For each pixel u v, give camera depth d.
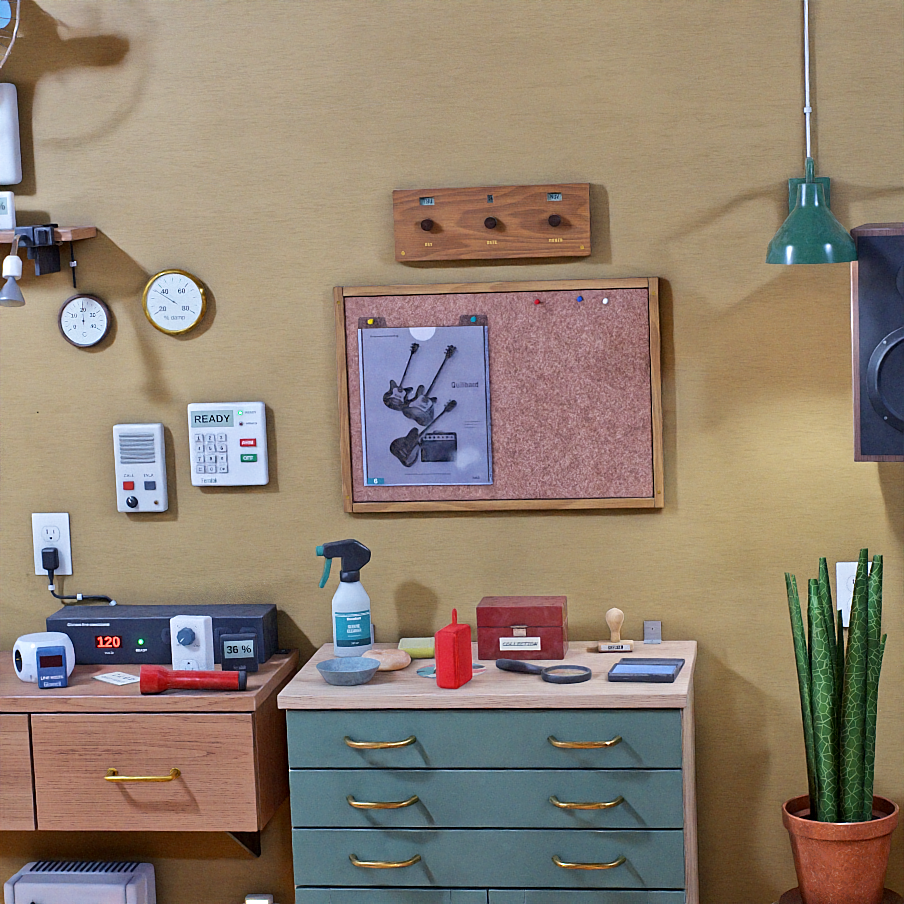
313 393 4.178
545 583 4.164
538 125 4.054
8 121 4.141
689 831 3.899
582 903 3.829
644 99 4.022
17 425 4.266
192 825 3.942
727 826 4.177
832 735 3.823
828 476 4.065
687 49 4.000
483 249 4.072
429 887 3.876
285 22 4.093
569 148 4.052
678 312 4.064
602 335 4.075
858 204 3.994
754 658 4.128
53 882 4.228
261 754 3.957
